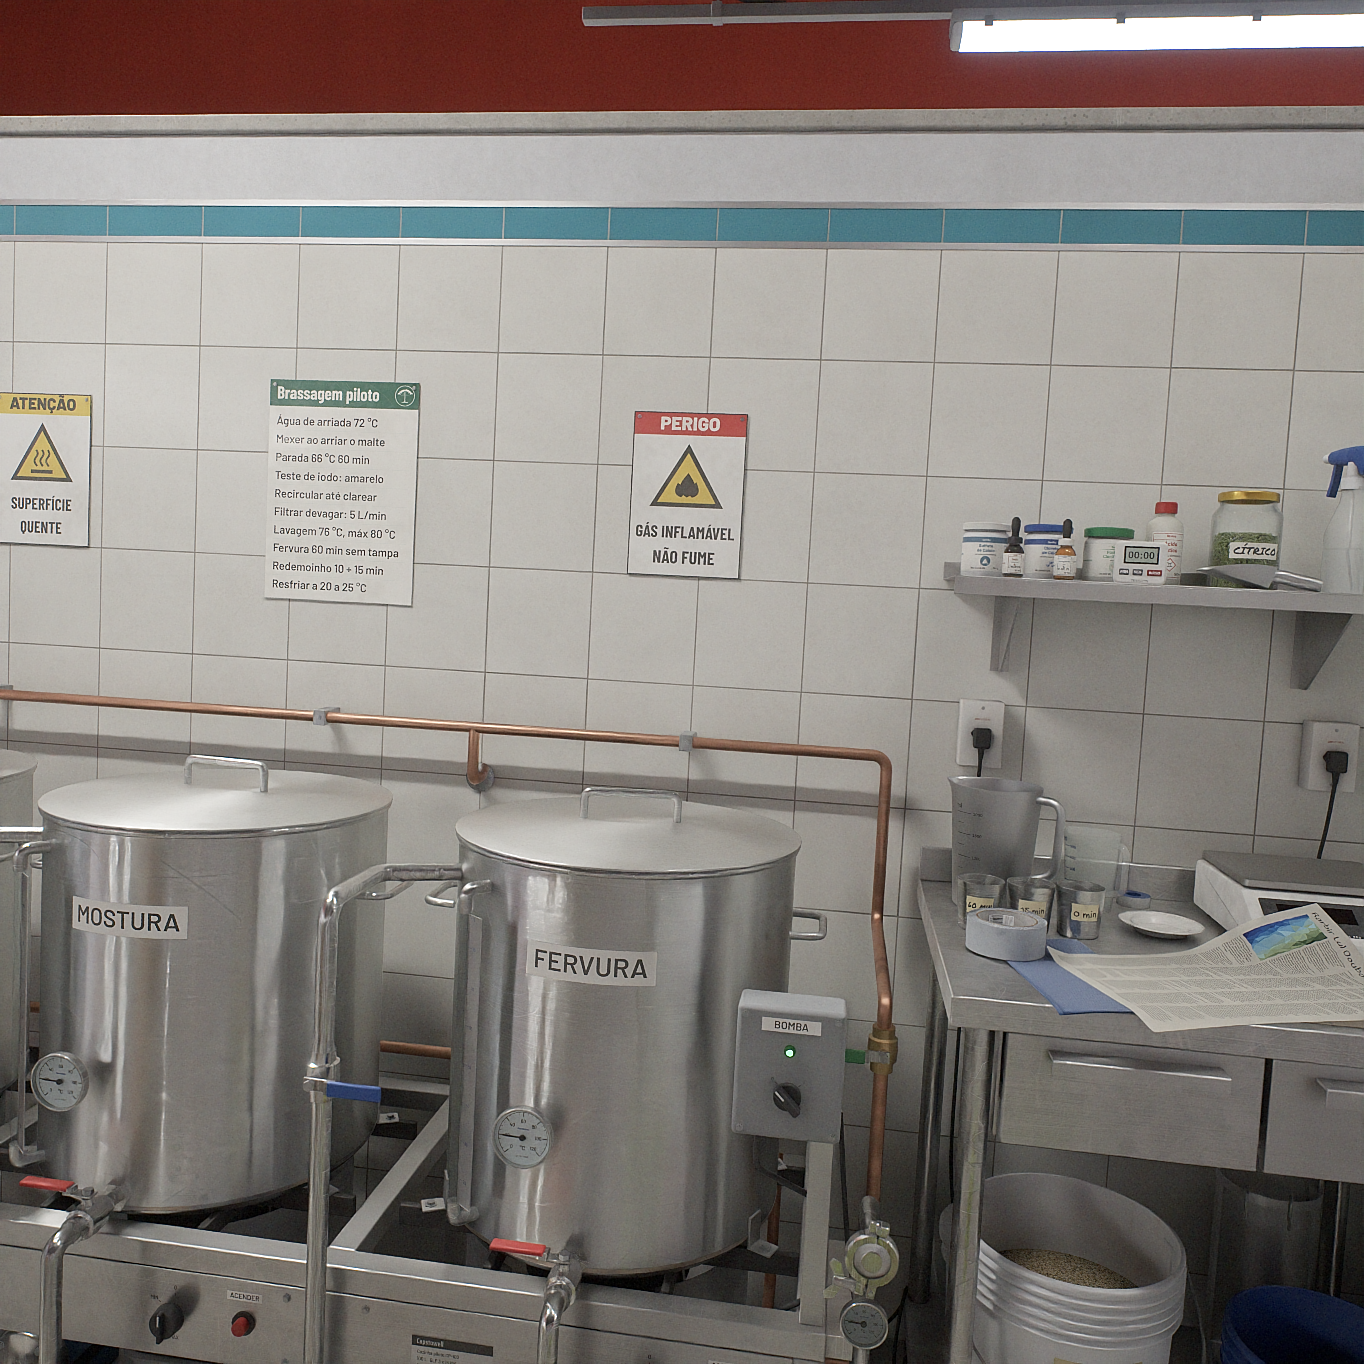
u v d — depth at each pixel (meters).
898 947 2.051
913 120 1.955
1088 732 1.983
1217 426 1.925
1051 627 1.982
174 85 5.245
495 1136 1.443
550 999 1.454
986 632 1.998
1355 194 1.874
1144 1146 1.395
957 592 1.785
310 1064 1.413
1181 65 4.631
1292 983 1.520
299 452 2.155
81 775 2.262
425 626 2.143
